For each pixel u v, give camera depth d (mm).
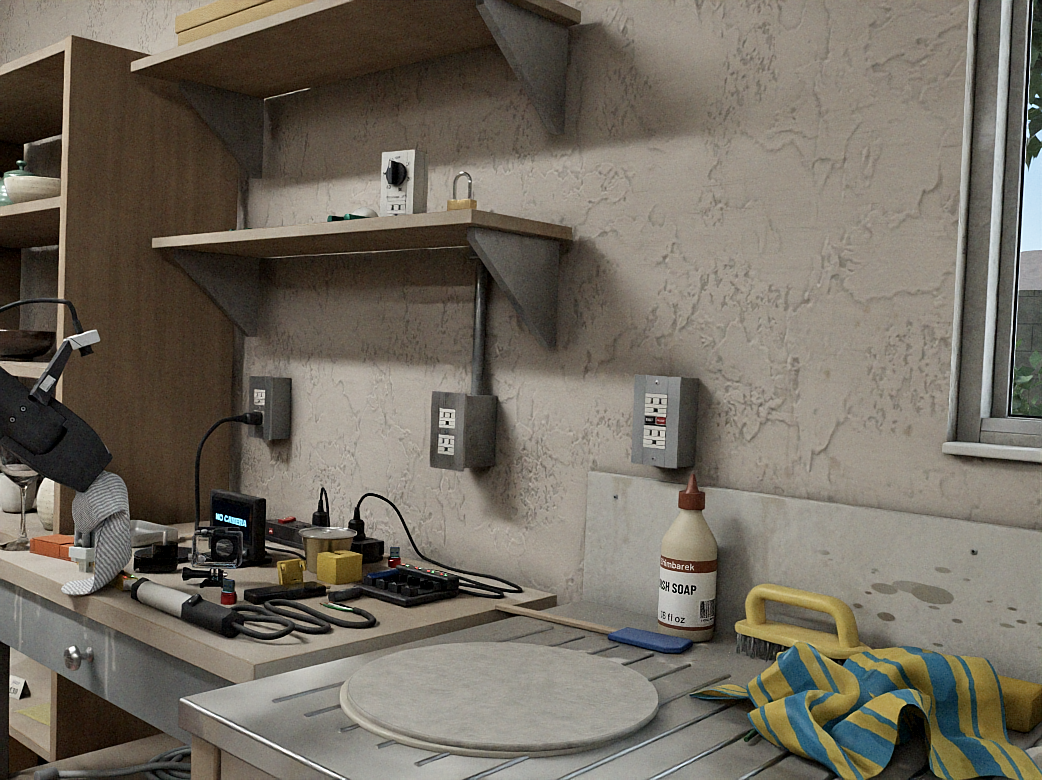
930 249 1120
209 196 1935
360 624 1233
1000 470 1071
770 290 1250
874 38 1161
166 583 1421
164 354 1885
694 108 1321
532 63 1382
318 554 1479
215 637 1172
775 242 1245
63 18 2554
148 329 1859
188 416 1929
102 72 1767
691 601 1223
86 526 1322
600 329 1425
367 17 1427
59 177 2567
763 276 1256
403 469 1700
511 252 1373
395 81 1711
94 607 1324
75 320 1303
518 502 1528
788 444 1235
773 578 1232
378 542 1617
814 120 1210
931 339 1119
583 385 1445
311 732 896
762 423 1258
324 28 1484
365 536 1635
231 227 1974
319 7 1408
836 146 1192
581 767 844
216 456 1978
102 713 1832
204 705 951
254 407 1909
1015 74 1120
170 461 1906
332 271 1825
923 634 1111
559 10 1384
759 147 1259
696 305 1321
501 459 1551
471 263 1592
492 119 1562
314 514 1687
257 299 1942
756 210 1262
